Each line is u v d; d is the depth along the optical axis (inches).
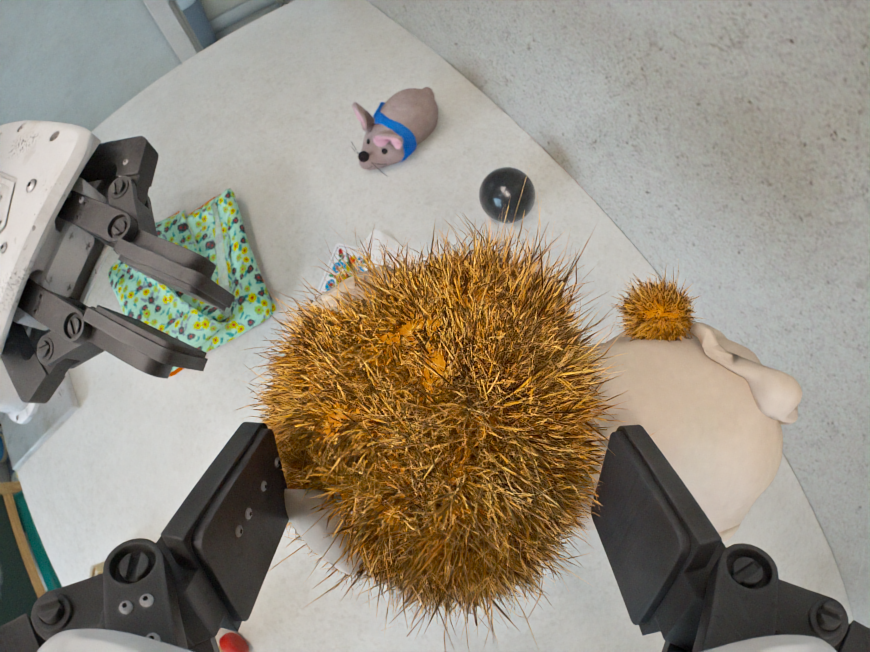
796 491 14.30
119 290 15.57
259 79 21.39
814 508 13.80
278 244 18.08
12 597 20.62
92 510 14.44
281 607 13.63
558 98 15.95
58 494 14.53
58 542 13.74
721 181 11.37
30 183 3.79
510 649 13.10
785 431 14.21
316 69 21.41
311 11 23.39
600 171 16.80
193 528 2.20
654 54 10.44
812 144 7.53
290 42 22.36
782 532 13.78
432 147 19.45
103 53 30.52
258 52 22.23
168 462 15.28
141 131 20.74
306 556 14.30
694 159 11.86
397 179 18.93
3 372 13.04
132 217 4.67
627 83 12.26
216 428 15.75
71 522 14.16
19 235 3.69
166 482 15.02
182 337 14.83
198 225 17.30
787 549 13.49
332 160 19.35
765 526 13.97
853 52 4.73
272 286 17.50
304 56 21.84
